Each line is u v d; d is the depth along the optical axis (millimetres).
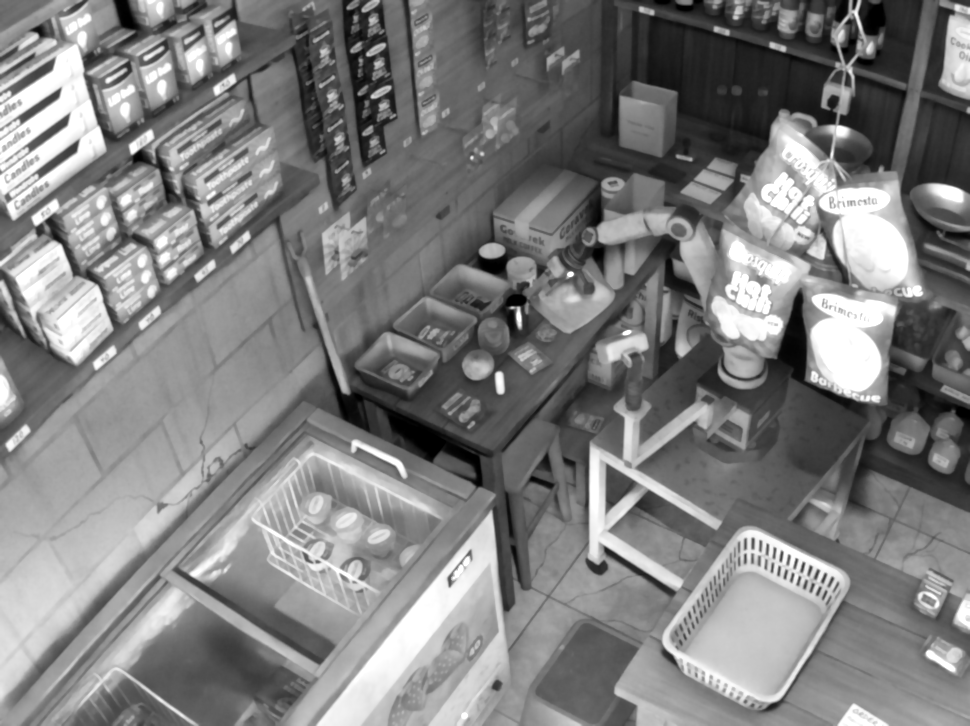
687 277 3404
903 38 2870
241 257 2190
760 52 3160
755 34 2840
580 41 3082
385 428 2846
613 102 3267
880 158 3199
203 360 2214
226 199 1753
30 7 1219
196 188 1678
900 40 2861
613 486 3459
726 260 1502
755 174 1454
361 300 2664
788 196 1444
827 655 2162
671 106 3190
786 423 2849
